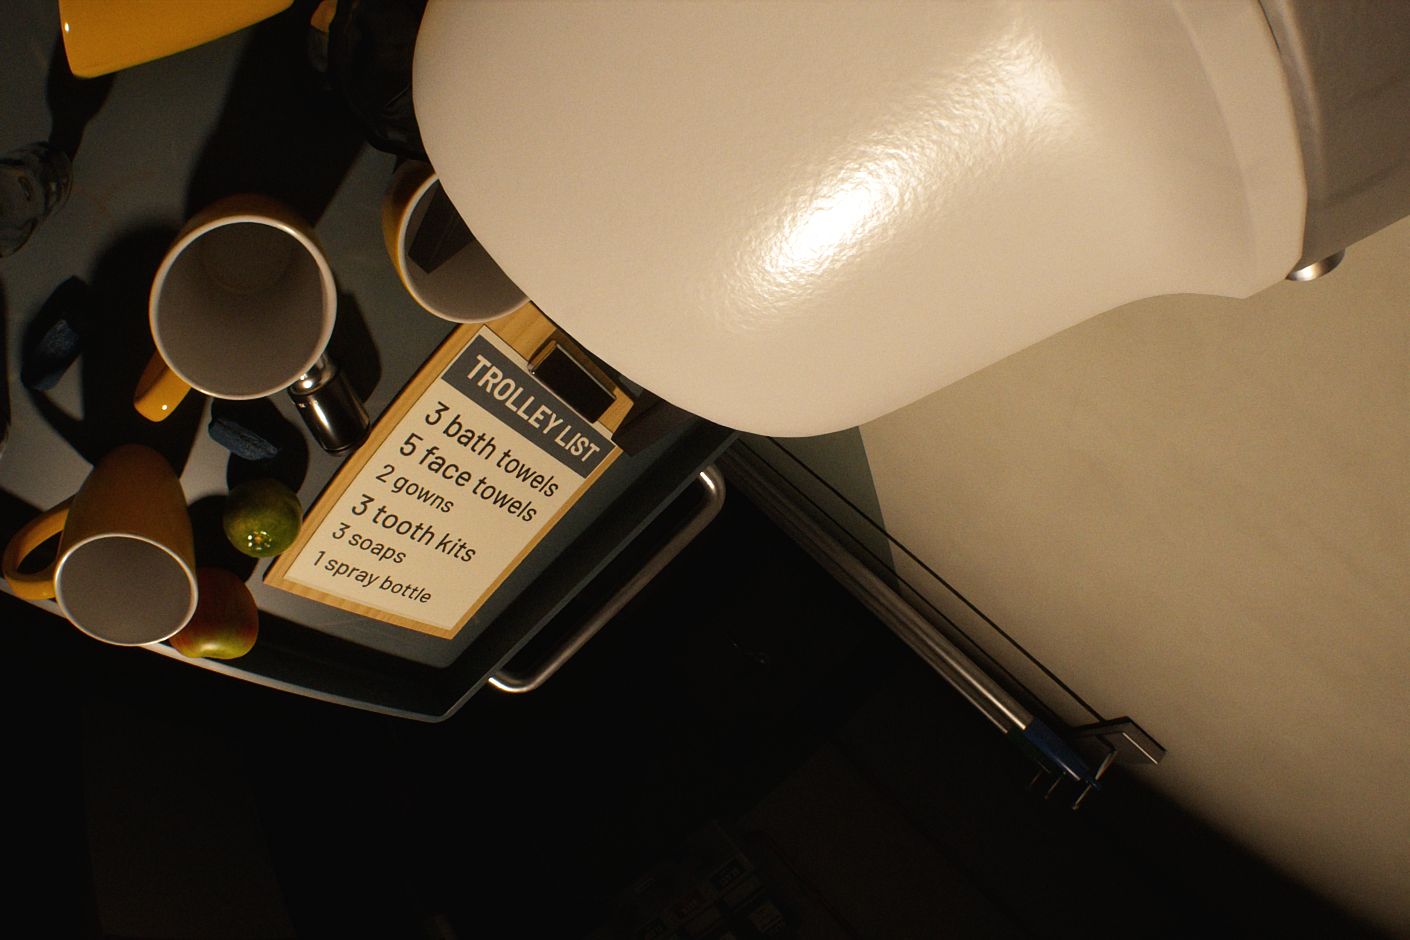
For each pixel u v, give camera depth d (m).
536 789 1.915
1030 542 0.426
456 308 0.281
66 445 0.230
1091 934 1.105
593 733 1.851
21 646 0.857
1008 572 0.517
